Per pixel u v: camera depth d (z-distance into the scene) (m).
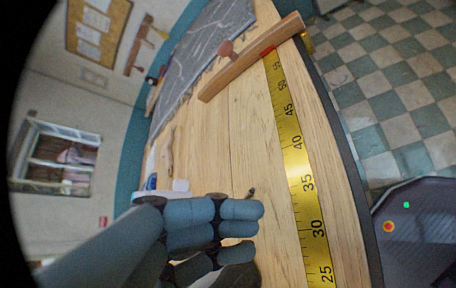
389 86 0.753
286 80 0.187
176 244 0.054
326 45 1.063
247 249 0.074
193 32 0.686
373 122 0.787
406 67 0.697
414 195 0.442
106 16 0.629
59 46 0.551
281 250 0.147
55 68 0.677
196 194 0.264
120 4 0.614
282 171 0.165
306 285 0.124
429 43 0.607
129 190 1.522
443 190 0.382
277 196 0.163
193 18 1.022
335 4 0.967
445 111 0.555
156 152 0.537
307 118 0.160
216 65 0.339
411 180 0.511
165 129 0.508
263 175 0.179
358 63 0.887
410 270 0.385
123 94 1.515
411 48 0.679
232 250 0.073
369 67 0.839
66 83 0.894
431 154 0.584
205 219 0.062
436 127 0.580
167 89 0.615
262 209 0.074
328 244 0.121
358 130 0.832
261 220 0.169
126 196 1.465
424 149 0.608
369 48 0.851
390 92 0.747
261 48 0.211
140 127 1.859
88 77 1.027
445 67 0.553
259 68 0.228
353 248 0.110
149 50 1.150
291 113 0.171
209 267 0.064
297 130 0.162
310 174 0.145
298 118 0.166
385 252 0.456
